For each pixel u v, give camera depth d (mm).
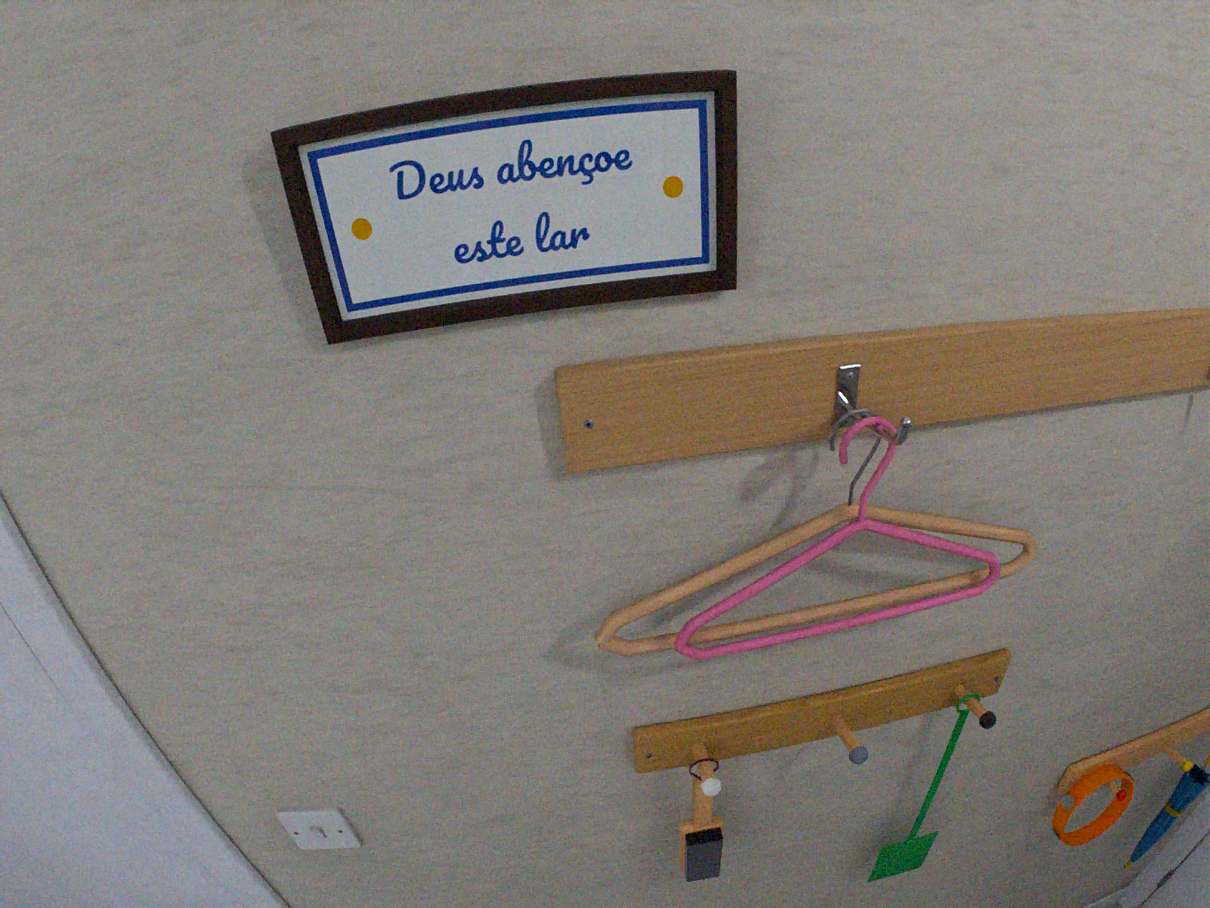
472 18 356
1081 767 875
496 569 559
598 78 362
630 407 478
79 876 795
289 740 647
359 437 486
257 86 358
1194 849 1167
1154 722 880
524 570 563
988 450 555
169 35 332
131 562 518
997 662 687
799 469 542
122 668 578
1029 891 1177
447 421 488
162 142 365
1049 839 1037
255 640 574
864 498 474
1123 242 465
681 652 528
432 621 581
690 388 475
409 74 369
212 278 414
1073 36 380
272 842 746
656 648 549
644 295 439
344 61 359
